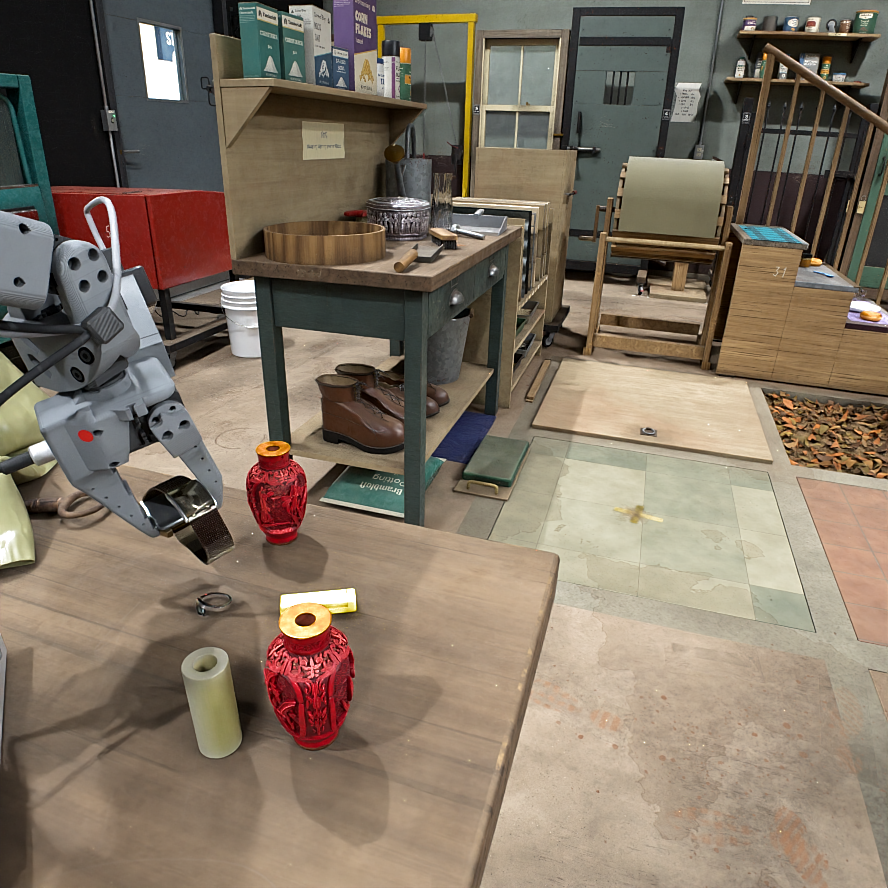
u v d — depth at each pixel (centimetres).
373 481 209.8
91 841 24.8
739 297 319.8
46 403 30.9
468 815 26.5
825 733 130.9
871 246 517.6
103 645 34.7
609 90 532.0
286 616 27.2
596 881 103.4
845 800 116.8
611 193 519.4
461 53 555.1
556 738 129.6
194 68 443.8
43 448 31.2
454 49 555.5
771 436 269.3
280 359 187.0
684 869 105.2
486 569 42.1
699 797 117.6
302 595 37.7
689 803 116.5
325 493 216.9
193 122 452.9
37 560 41.4
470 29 506.1
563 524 203.2
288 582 40.3
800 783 120.2
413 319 166.1
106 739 29.2
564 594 171.7
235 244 169.0
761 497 221.7
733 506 215.7
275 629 36.4
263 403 287.6
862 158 336.5
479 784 27.8
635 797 117.6
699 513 211.1
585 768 123.2
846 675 146.0
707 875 104.3
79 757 28.3
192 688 26.6
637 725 132.8
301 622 27.7
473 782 27.9
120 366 30.8
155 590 39.2
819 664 149.2
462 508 210.5
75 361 28.4
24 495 48.8
